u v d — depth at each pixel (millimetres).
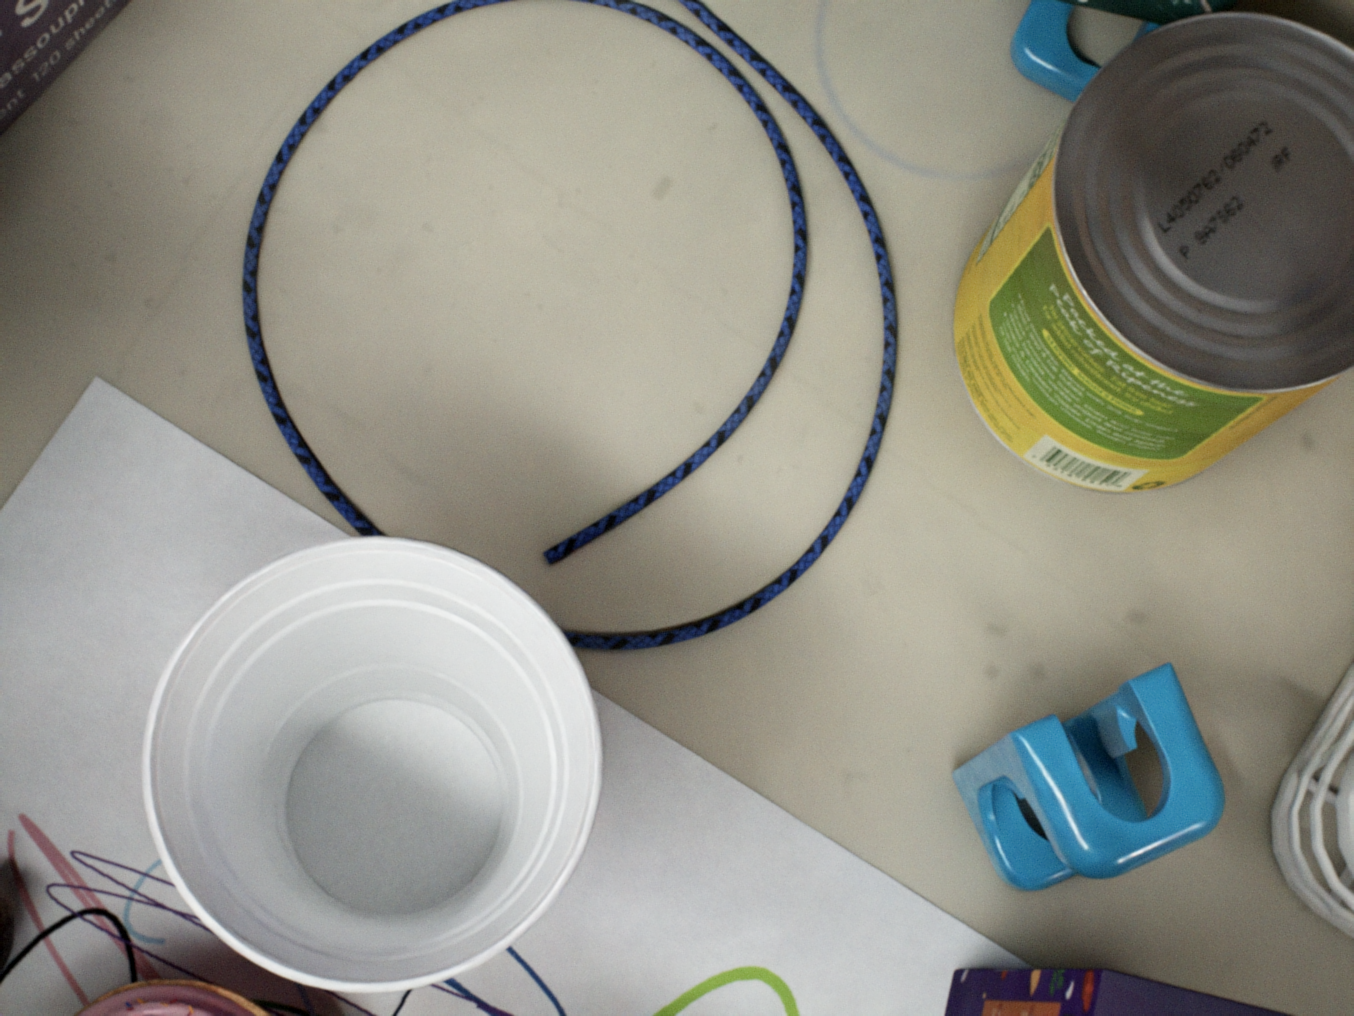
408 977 420
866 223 563
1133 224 465
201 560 539
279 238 554
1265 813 547
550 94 566
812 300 561
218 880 433
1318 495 562
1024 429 540
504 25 568
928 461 556
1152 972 539
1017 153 571
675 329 557
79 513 539
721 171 565
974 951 536
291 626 455
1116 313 461
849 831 539
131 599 536
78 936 522
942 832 541
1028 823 543
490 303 555
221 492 542
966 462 557
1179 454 517
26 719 530
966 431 558
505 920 429
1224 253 465
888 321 558
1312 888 514
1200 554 557
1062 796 474
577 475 550
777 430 555
